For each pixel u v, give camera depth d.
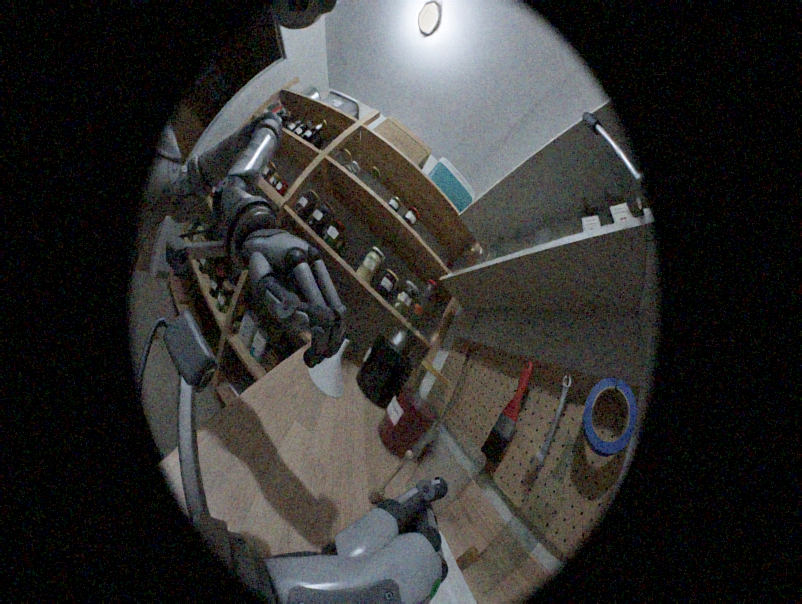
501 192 0.446
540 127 0.338
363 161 0.899
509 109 0.415
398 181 0.884
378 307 1.011
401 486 0.201
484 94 0.449
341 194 0.823
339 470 0.162
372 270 0.679
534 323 0.313
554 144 0.156
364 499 0.139
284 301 0.062
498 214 0.533
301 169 0.830
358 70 0.647
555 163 0.191
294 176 0.840
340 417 0.280
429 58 0.418
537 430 0.168
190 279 0.435
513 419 0.213
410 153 0.736
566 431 0.105
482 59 0.265
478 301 0.566
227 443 0.058
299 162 0.753
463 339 0.585
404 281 1.058
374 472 0.202
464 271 0.505
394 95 0.794
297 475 0.107
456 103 0.622
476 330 0.557
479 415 0.333
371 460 0.226
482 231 0.682
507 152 0.654
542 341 0.265
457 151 0.953
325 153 0.581
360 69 0.635
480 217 0.622
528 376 0.233
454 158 1.028
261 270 0.066
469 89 0.482
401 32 0.294
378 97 0.862
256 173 0.106
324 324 0.065
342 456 0.191
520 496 0.113
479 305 0.582
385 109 0.955
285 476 0.094
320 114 0.640
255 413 0.122
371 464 0.216
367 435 0.290
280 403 0.178
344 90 0.873
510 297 0.391
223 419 0.071
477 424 0.322
